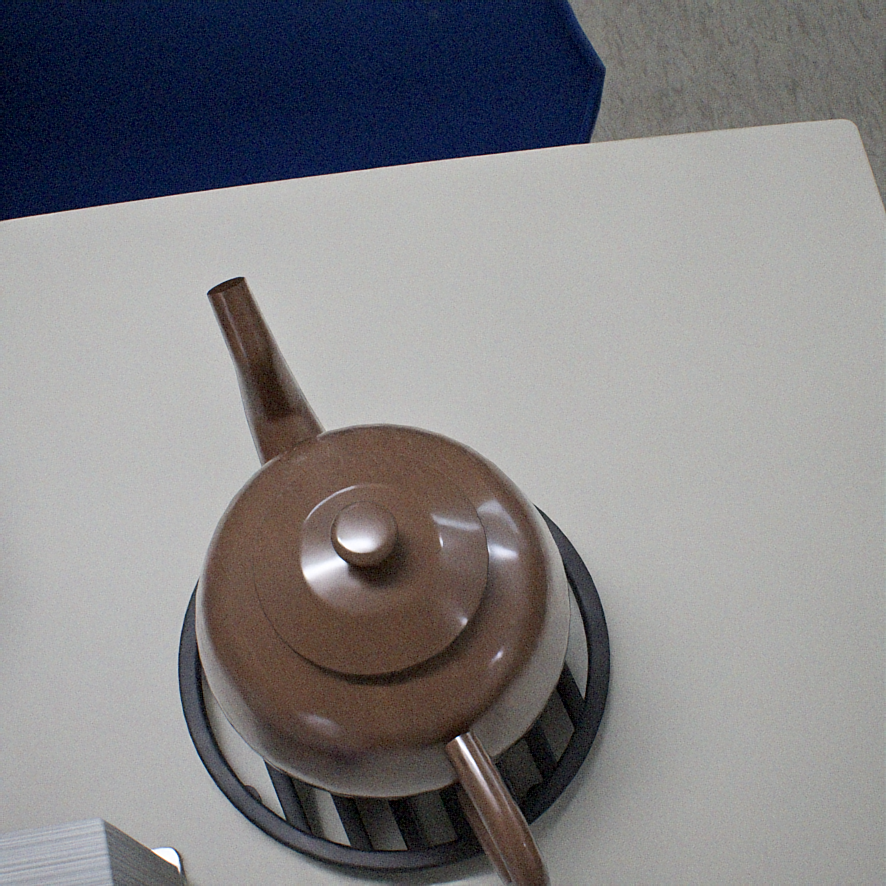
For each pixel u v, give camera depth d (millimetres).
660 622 612
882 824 571
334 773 492
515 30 822
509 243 693
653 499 636
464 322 676
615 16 1695
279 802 582
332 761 486
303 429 567
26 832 452
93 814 580
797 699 595
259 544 485
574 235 695
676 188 705
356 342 672
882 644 604
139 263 694
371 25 828
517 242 694
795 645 605
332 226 700
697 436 648
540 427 652
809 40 1676
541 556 502
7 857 449
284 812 563
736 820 574
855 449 644
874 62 1661
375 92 876
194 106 876
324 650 467
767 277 683
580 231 696
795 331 670
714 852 569
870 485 636
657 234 694
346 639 465
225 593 492
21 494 643
